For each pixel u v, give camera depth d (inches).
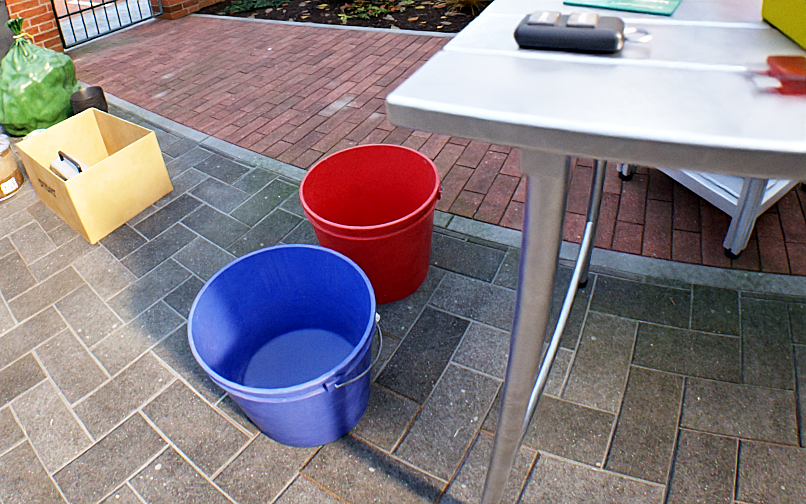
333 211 39.27
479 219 40.84
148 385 26.20
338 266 27.29
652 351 22.26
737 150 5.19
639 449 16.07
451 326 29.44
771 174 4.87
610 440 17.42
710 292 24.79
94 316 32.93
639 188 39.02
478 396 23.17
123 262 40.21
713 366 19.12
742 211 26.23
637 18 10.84
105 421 22.74
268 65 93.31
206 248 41.96
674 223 33.08
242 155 59.64
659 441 16.02
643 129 6.21
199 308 24.04
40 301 34.26
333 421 20.56
